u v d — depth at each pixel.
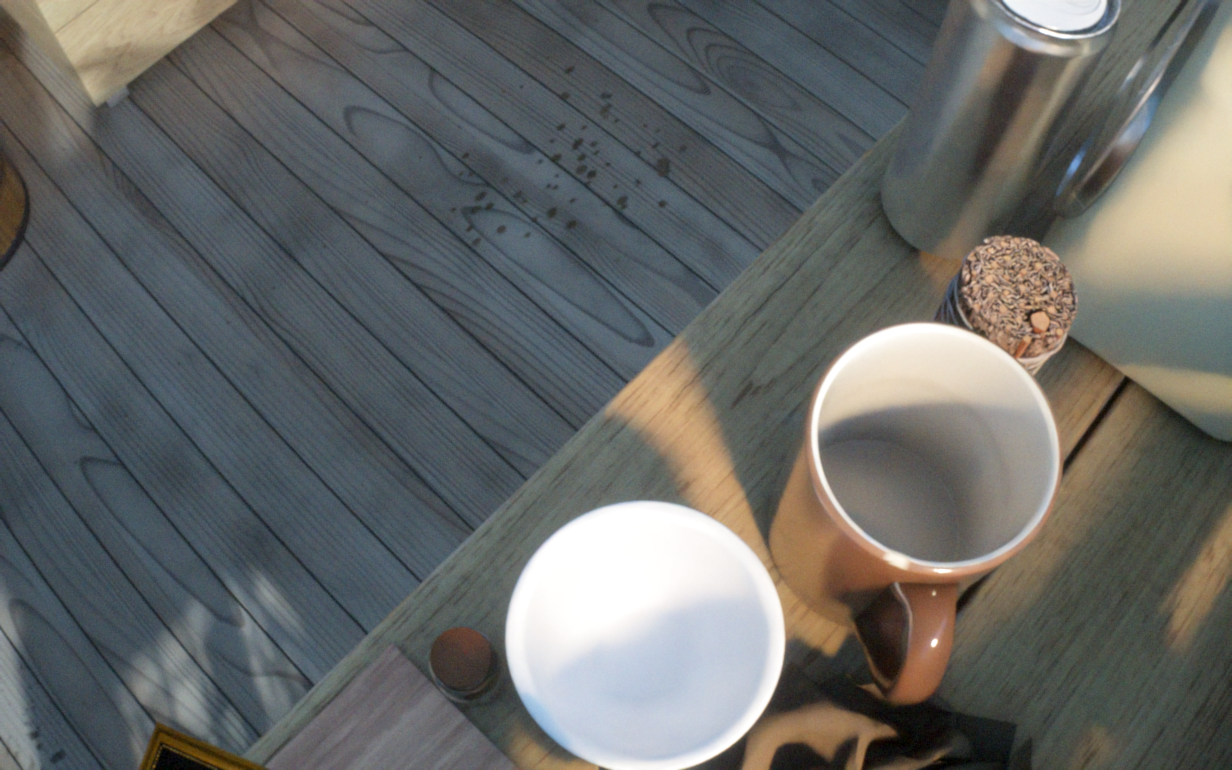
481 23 1.584
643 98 1.523
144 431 1.317
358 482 1.292
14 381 1.346
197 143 1.499
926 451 0.397
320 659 1.204
